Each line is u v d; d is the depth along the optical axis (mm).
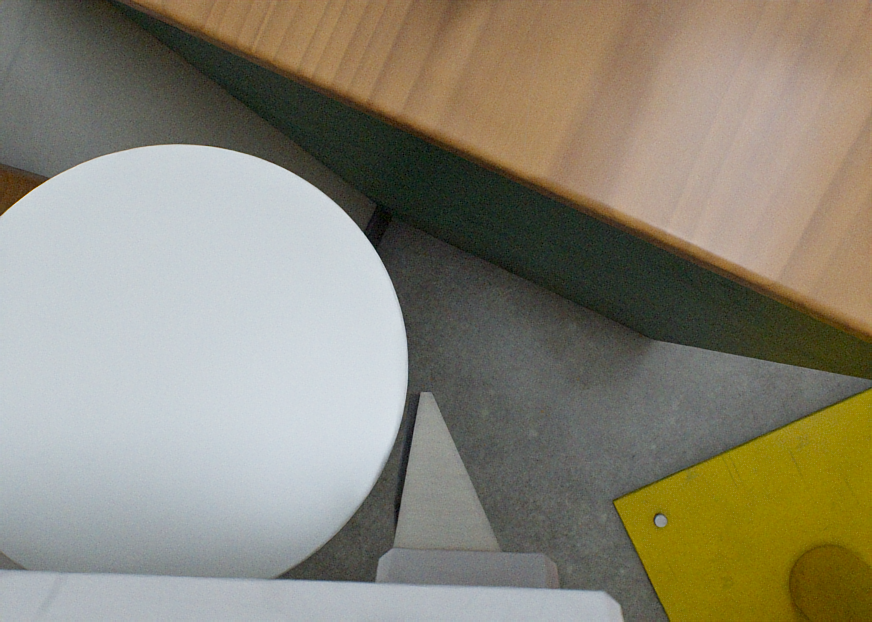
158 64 478
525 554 92
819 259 266
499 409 1233
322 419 140
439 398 1243
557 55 277
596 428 1215
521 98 278
